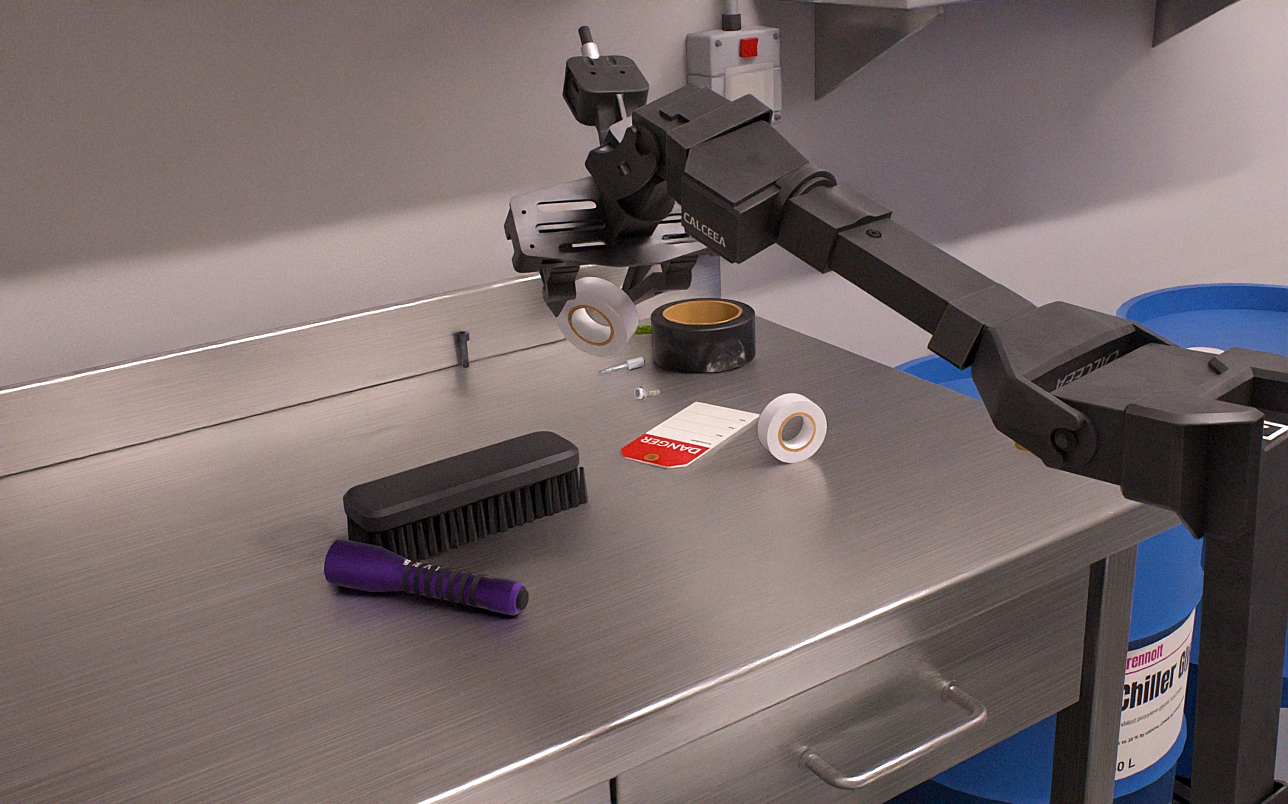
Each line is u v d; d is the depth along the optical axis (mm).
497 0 1357
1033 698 1072
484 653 867
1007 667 1040
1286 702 1759
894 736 984
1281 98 2164
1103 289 2043
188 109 1218
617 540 1008
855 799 979
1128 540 1036
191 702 829
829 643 874
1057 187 1918
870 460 1125
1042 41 1817
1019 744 1506
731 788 900
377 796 734
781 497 1066
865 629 890
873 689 955
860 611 895
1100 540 1015
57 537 1057
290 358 1292
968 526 1004
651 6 1460
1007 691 1049
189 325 1274
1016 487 1064
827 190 680
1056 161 1901
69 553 1029
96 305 1221
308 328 1293
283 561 1001
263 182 1275
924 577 934
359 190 1331
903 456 1130
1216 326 1888
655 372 1352
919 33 1688
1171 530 1437
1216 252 2182
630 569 965
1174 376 567
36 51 1136
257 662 869
